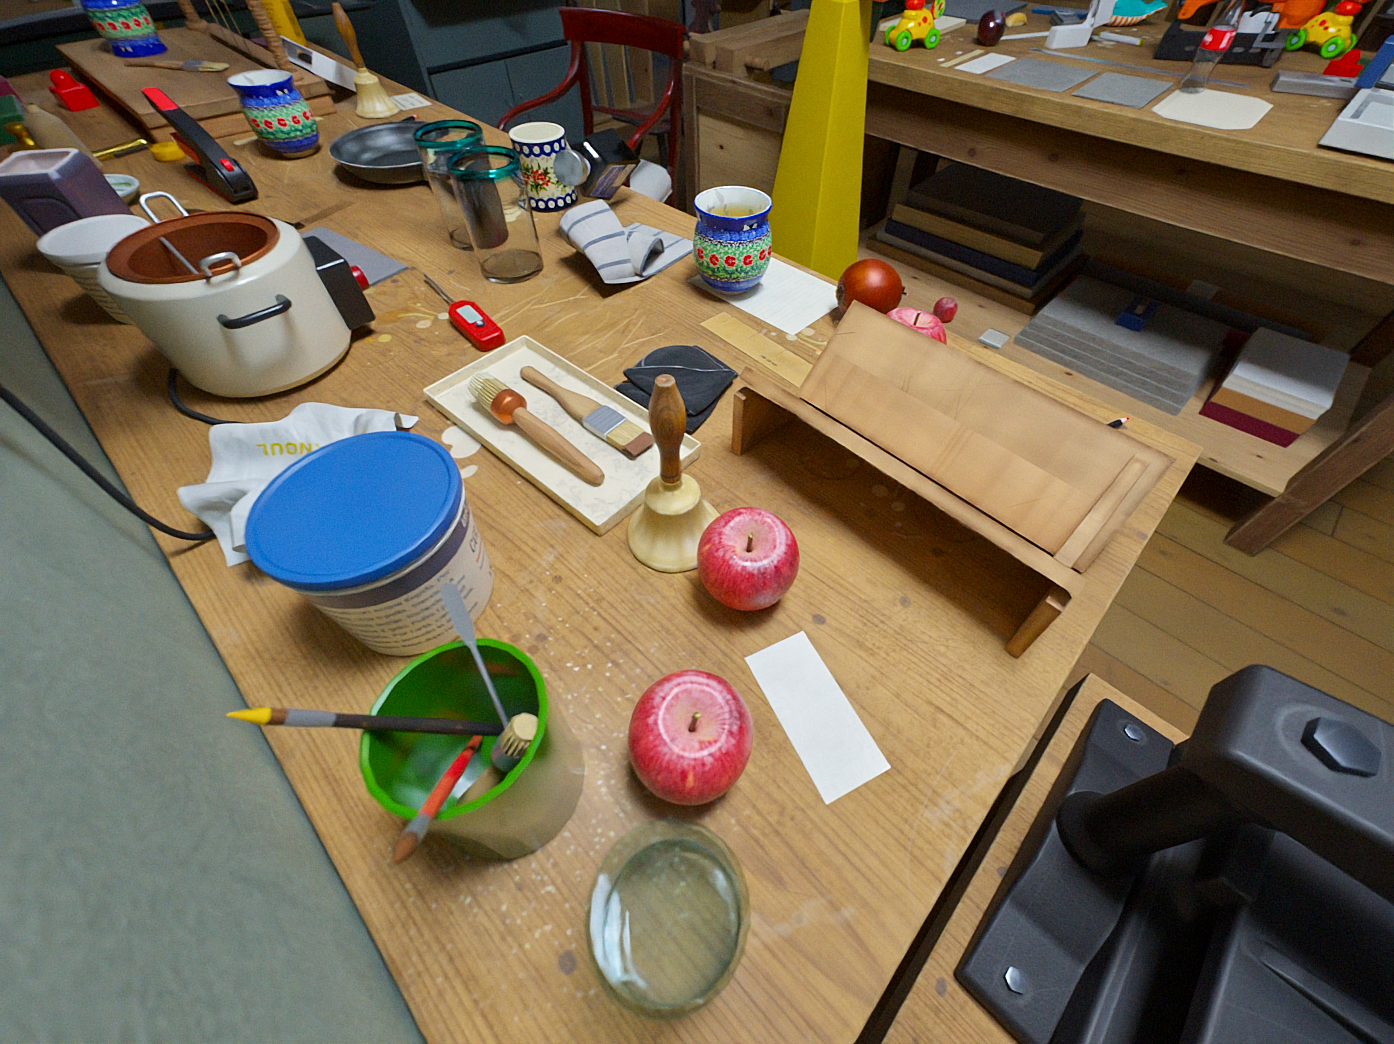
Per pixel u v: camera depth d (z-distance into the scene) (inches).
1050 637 17.15
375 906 12.92
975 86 54.96
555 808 12.87
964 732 15.38
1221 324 67.40
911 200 81.40
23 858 6.94
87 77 45.11
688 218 34.36
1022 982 16.89
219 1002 7.98
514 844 12.55
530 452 21.78
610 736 15.27
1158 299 75.14
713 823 13.98
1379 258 45.05
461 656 12.47
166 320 20.48
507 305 28.28
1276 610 58.39
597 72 135.46
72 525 14.96
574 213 28.78
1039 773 21.46
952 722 15.55
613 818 14.04
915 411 20.61
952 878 35.62
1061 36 60.76
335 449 15.63
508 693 14.23
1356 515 66.30
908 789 14.48
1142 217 114.24
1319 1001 12.66
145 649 13.41
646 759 12.51
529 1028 11.66
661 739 12.45
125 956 7.21
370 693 15.96
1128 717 22.02
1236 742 11.77
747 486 20.86
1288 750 11.56
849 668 16.51
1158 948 16.31
